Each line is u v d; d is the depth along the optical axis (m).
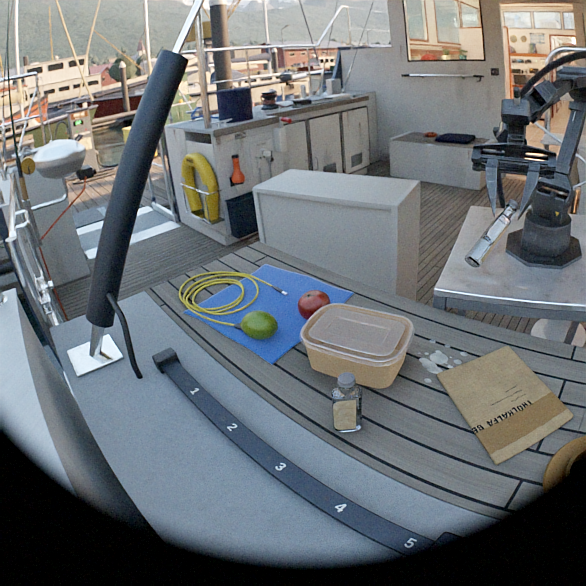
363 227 1.607
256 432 0.415
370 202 1.541
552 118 7.388
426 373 0.502
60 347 0.557
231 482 0.322
